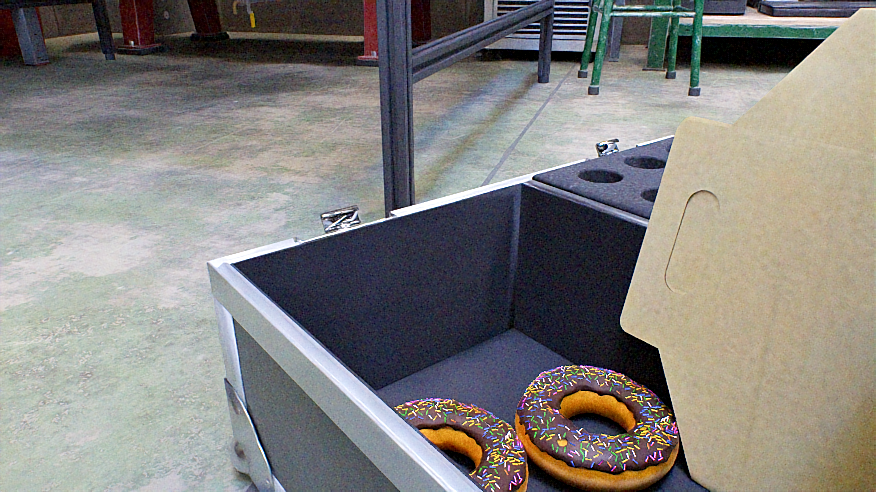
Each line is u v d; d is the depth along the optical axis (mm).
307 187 988
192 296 672
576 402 442
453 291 502
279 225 849
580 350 506
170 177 1034
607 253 458
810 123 346
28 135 1277
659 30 1921
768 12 1923
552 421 403
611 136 1260
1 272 725
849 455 334
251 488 428
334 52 2372
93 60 2193
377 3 702
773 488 363
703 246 394
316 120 1391
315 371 284
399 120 749
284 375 323
